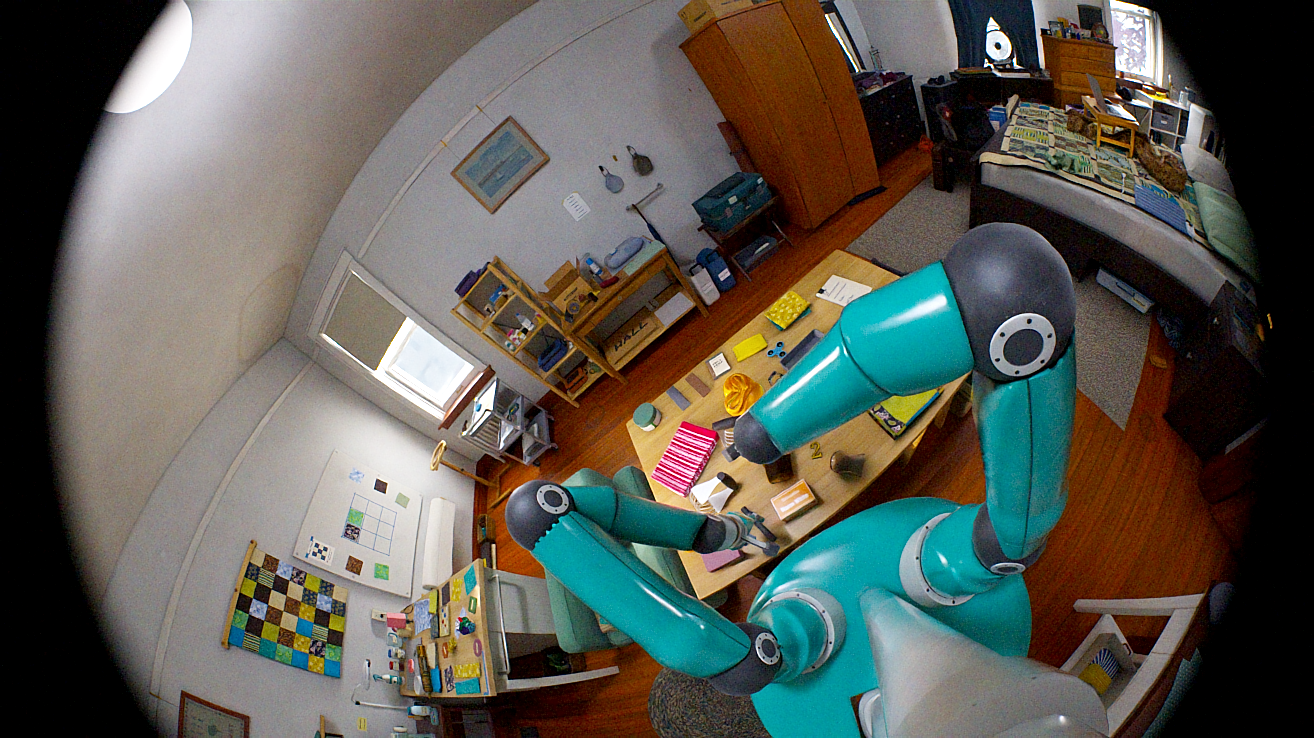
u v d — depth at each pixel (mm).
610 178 2036
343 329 1810
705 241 2680
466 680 720
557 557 283
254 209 483
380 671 856
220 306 507
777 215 2615
